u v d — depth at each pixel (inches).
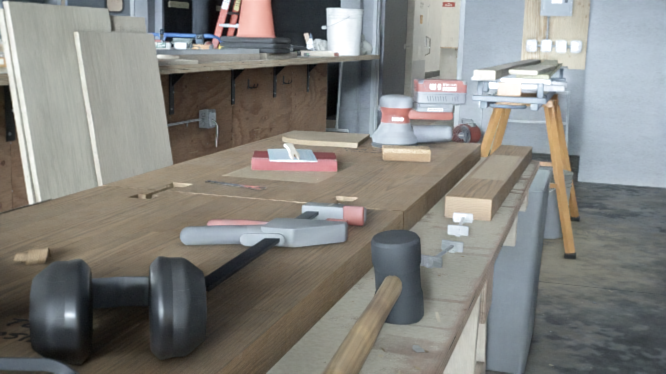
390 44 380.97
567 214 177.20
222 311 34.57
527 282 111.22
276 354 33.80
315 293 38.20
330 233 45.80
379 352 35.36
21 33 111.75
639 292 153.48
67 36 121.33
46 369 25.04
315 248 45.20
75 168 120.79
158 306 27.50
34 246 44.01
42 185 113.52
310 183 64.99
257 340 31.65
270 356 33.15
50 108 116.37
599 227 206.46
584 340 127.90
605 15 264.17
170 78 183.62
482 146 183.45
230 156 78.00
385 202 58.35
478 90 150.65
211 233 45.01
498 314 113.18
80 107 123.03
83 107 123.74
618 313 141.18
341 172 70.66
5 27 109.98
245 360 30.64
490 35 352.97
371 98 371.19
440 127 87.63
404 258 38.02
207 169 70.23
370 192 61.95
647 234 200.46
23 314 33.58
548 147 339.86
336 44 274.65
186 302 27.73
